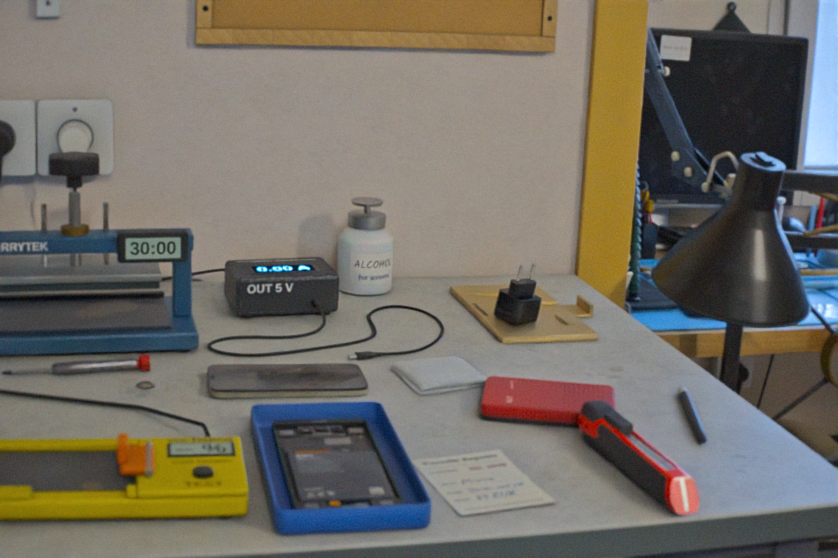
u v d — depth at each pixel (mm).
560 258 1562
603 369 1207
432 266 1525
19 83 1353
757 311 1431
